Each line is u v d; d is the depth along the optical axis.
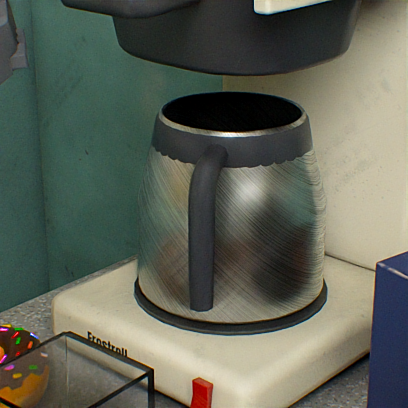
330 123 0.769
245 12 0.593
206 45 0.613
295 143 0.676
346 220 0.785
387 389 0.584
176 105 0.734
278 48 0.610
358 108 0.748
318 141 0.782
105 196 1.355
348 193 0.776
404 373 0.569
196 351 0.669
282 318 0.706
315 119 0.778
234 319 0.689
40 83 1.382
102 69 1.286
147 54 0.651
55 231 1.456
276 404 0.657
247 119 0.763
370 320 0.729
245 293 0.682
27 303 0.842
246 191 0.662
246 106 0.756
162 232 0.686
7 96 1.359
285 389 0.661
